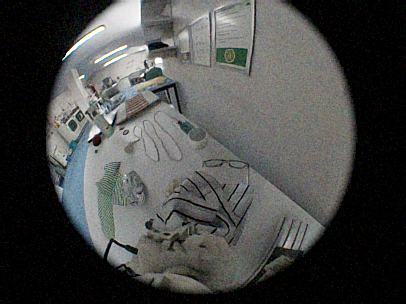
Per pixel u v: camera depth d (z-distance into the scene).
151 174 0.246
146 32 0.458
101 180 0.193
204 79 0.518
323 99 0.079
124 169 0.250
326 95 0.067
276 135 0.265
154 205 0.184
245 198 0.165
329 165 0.080
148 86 0.916
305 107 0.137
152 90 0.851
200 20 0.246
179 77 0.880
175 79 1.034
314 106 0.110
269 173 0.349
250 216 0.155
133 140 0.324
